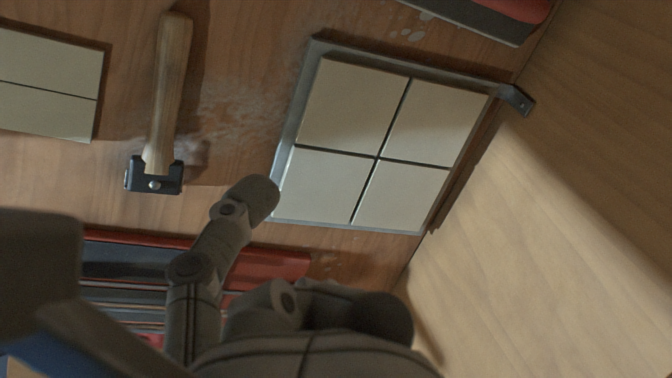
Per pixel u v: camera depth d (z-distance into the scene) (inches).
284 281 5.18
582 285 20.83
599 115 21.34
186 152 23.76
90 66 20.15
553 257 22.33
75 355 2.98
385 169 26.16
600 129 21.19
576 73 22.74
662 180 18.53
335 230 29.02
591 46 22.24
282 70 22.55
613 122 20.70
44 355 2.98
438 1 21.70
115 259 25.49
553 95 23.74
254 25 21.09
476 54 24.52
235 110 23.12
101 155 22.80
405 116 24.55
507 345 23.93
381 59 22.87
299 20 21.43
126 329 3.28
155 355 3.37
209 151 24.03
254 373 3.89
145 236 25.77
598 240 20.49
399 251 31.38
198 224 26.38
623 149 20.11
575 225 21.57
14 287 2.68
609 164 20.57
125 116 22.01
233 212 7.16
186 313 5.75
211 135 23.56
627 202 19.62
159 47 20.01
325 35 22.09
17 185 22.66
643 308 18.44
